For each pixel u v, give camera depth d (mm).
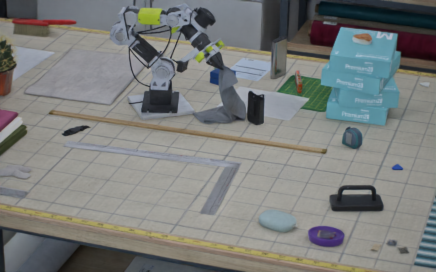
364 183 3711
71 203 3554
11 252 4357
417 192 3660
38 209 3515
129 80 4451
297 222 3471
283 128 4087
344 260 3274
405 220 3491
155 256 3450
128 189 3646
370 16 6137
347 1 5878
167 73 4143
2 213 3503
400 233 3418
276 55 4464
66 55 4686
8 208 3515
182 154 3882
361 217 3505
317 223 3468
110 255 4574
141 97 4279
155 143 3956
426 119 4181
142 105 4189
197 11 4065
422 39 5882
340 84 4102
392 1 5805
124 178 3714
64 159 3831
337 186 3689
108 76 4485
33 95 4317
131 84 4430
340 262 3264
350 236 3399
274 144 3949
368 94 4097
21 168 3734
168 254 3372
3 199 3567
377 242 3369
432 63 5865
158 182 3693
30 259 4305
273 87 4428
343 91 4091
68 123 4093
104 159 3836
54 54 4708
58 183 3673
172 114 4159
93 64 4597
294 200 3599
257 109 4078
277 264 3270
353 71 4068
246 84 4450
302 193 3642
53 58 4667
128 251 3473
